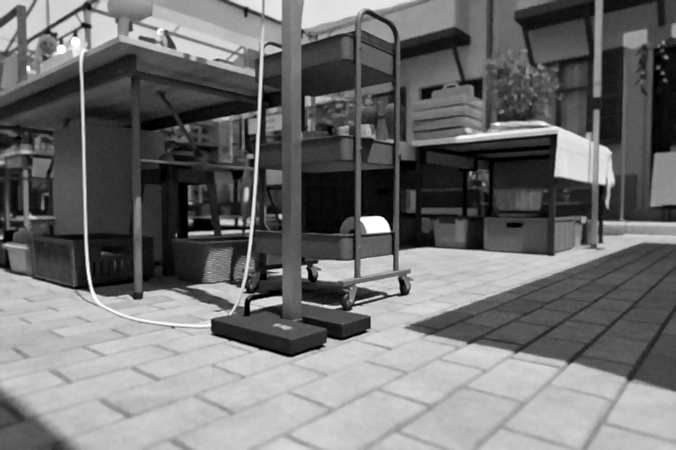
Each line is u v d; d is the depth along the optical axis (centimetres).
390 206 311.9
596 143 328.9
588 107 713.9
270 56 152.2
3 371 84.6
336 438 60.3
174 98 197.9
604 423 65.7
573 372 84.5
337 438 60.3
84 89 160.8
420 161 338.9
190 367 86.8
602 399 72.6
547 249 287.0
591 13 688.4
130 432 61.9
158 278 195.5
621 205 530.0
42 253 185.2
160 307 138.2
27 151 401.6
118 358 91.8
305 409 68.8
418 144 335.7
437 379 80.8
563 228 312.1
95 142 211.3
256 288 161.8
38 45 227.4
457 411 68.4
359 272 137.2
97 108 218.5
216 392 75.2
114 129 217.6
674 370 85.6
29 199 721.8
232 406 70.0
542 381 80.2
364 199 290.0
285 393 75.8
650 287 173.4
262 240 157.1
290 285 107.6
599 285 177.9
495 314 129.7
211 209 218.5
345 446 58.3
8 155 418.9
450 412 68.1
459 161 396.8
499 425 64.9
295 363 89.2
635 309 136.2
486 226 310.9
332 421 65.1
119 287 171.8
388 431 62.6
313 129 497.1
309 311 115.4
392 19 854.5
